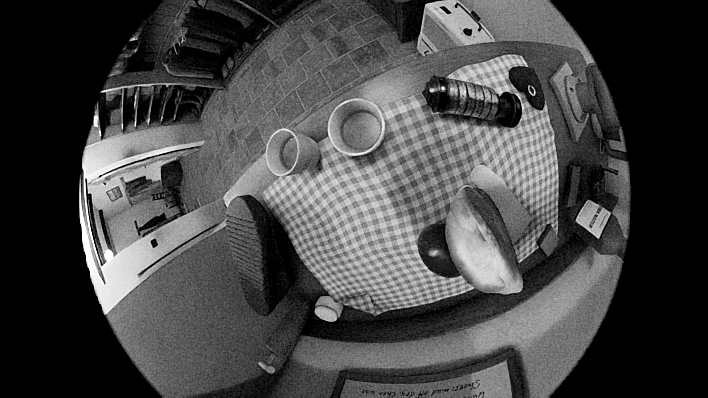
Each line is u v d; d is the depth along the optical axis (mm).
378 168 225
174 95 723
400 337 266
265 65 999
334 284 329
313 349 331
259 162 277
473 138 173
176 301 131
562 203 130
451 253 103
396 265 271
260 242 218
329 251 296
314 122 226
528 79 85
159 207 1957
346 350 304
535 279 162
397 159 214
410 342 263
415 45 716
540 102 90
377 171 226
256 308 241
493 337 152
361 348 298
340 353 298
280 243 333
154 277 103
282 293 288
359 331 330
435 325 253
